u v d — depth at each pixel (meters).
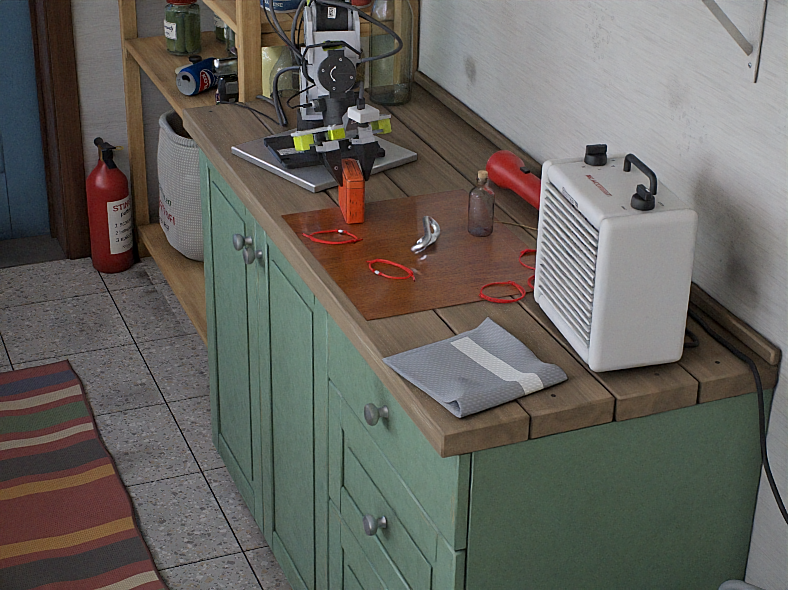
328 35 2.280
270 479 2.719
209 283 2.923
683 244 1.862
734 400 1.973
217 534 2.980
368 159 2.353
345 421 2.242
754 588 1.925
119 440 3.280
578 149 2.399
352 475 2.260
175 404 3.419
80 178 3.985
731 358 1.980
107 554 2.905
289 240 2.283
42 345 3.653
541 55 2.467
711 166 2.049
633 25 2.181
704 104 2.041
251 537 2.974
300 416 2.476
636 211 1.852
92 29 3.838
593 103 2.329
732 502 2.056
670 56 2.102
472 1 2.684
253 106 2.810
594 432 1.902
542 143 2.515
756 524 2.087
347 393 2.211
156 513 3.040
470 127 2.732
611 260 1.843
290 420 2.538
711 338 2.028
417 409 1.868
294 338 2.436
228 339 2.860
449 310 2.087
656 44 2.131
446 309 2.090
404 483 2.044
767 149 1.922
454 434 1.808
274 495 2.733
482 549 1.915
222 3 2.948
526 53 2.517
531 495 1.907
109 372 3.543
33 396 3.427
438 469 1.907
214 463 3.206
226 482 3.143
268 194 2.439
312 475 2.465
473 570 1.925
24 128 4.046
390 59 3.102
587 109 2.350
